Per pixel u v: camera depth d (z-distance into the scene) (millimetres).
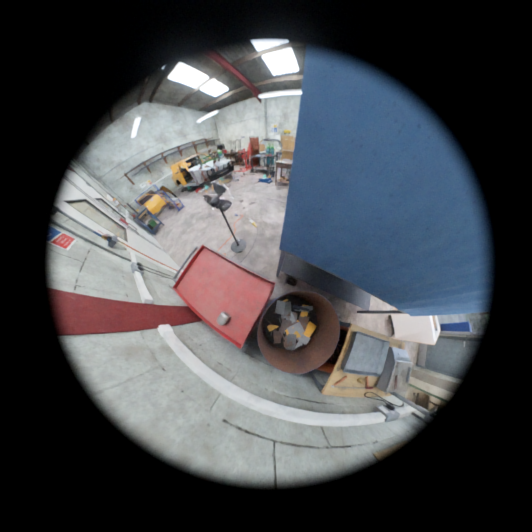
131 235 680
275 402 191
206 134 2841
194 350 289
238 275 609
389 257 270
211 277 600
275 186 2900
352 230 309
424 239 117
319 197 283
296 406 181
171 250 1772
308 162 193
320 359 432
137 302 238
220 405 118
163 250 1670
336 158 151
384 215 183
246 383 255
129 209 1914
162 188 1769
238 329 473
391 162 75
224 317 467
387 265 313
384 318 1120
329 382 289
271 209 2253
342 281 1252
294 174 242
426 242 116
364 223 255
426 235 106
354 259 432
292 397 232
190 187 3578
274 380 330
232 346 500
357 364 311
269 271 1569
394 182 103
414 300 286
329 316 601
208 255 672
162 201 2497
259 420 105
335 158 152
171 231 2070
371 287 502
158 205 2417
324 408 165
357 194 193
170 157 2323
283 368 408
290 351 660
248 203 2392
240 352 478
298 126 112
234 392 174
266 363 470
